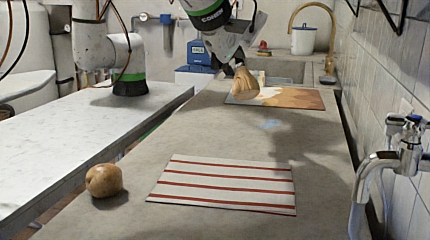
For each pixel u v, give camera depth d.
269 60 2.613
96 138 1.105
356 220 0.511
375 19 1.116
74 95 1.546
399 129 0.704
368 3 1.271
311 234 0.698
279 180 0.892
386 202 0.735
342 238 0.689
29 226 2.165
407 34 0.748
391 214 0.731
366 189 0.492
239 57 1.020
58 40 3.517
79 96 1.534
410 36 0.725
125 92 1.557
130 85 1.546
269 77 2.463
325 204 0.801
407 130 0.455
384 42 0.954
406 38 0.752
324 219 0.747
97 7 1.311
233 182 0.877
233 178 0.896
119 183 0.795
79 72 3.582
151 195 0.808
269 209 0.768
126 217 0.733
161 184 0.855
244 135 1.180
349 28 1.749
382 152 0.478
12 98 1.634
